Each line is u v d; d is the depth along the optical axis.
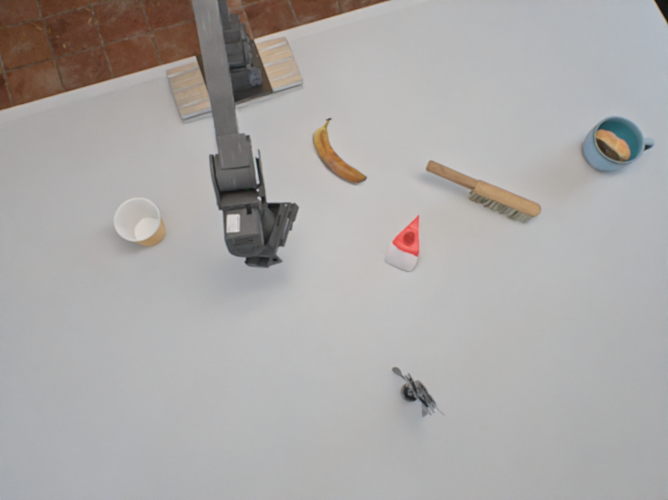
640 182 1.212
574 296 1.139
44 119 1.176
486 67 1.265
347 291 1.117
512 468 1.048
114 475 1.008
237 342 1.080
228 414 1.045
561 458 1.057
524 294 1.135
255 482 1.018
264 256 0.907
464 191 1.185
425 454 1.046
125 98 1.198
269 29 2.232
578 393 1.090
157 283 1.100
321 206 1.159
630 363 1.110
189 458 1.022
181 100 1.160
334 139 1.200
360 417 1.056
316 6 2.271
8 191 1.132
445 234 1.158
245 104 1.200
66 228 1.119
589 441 1.068
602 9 1.321
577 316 1.129
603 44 1.297
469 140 1.216
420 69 1.254
